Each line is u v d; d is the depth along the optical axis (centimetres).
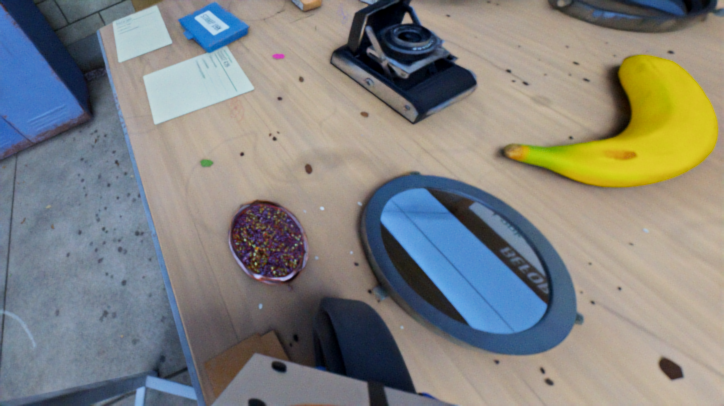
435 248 21.2
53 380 92.0
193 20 50.8
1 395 93.0
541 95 27.6
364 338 14.7
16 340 102.8
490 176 24.5
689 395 14.6
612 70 27.1
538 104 27.1
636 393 15.2
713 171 20.2
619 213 20.4
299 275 23.2
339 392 10.1
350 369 13.8
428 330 19.6
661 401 14.8
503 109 27.8
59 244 123.1
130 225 120.0
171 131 37.7
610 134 23.8
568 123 25.3
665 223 19.3
